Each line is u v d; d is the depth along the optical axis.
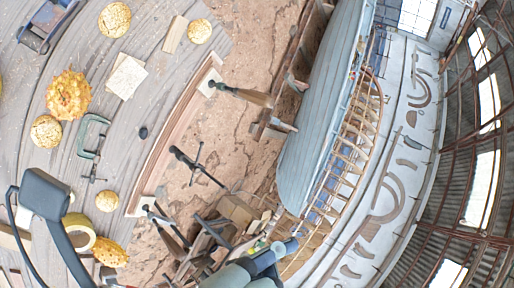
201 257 2.176
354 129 3.707
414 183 4.853
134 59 0.278
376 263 4.567
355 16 1.475
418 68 5.704
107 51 0.233
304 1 1.954
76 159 0.252
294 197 2.370
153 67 0.332
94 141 0.280
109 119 0.295
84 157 0.261
